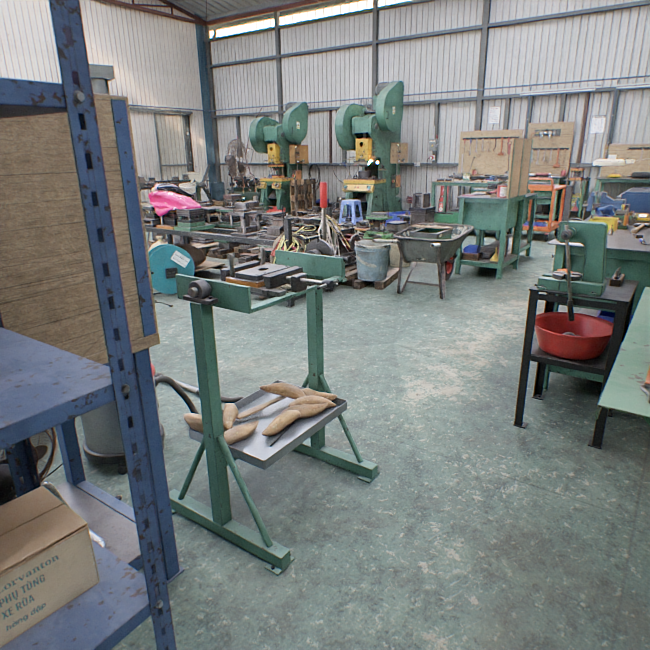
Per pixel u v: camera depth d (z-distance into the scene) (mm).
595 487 2116
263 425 1995
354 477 2203
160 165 13006
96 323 1299
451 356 3482
